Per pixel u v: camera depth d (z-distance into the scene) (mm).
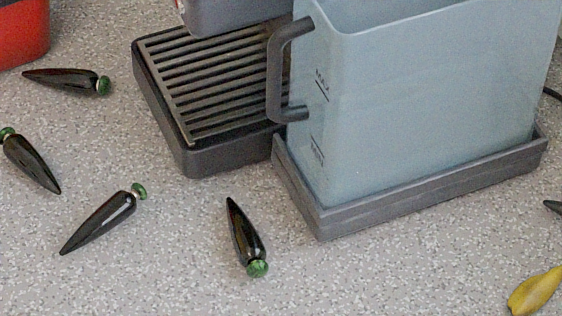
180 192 1055
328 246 1023
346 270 1008
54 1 1203
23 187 1053
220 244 1021
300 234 1030
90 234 1006
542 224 1043
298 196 1023
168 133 1057
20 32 1109
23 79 1135
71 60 1152
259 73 1079
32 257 1007
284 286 996
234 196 1054
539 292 985
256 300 987
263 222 1037
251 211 1044
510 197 1061
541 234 1037
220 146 1030
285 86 1070
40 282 991
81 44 1166
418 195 1024
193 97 1059
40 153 1078
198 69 1132
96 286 991
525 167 1060
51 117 1106
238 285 996
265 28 1117
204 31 918
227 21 920
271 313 979
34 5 1092
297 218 1041
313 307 984
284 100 1060
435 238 1031
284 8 935
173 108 1050
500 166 1042
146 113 1112
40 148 1082
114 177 1063
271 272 1005
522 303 977
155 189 1056
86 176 1063
